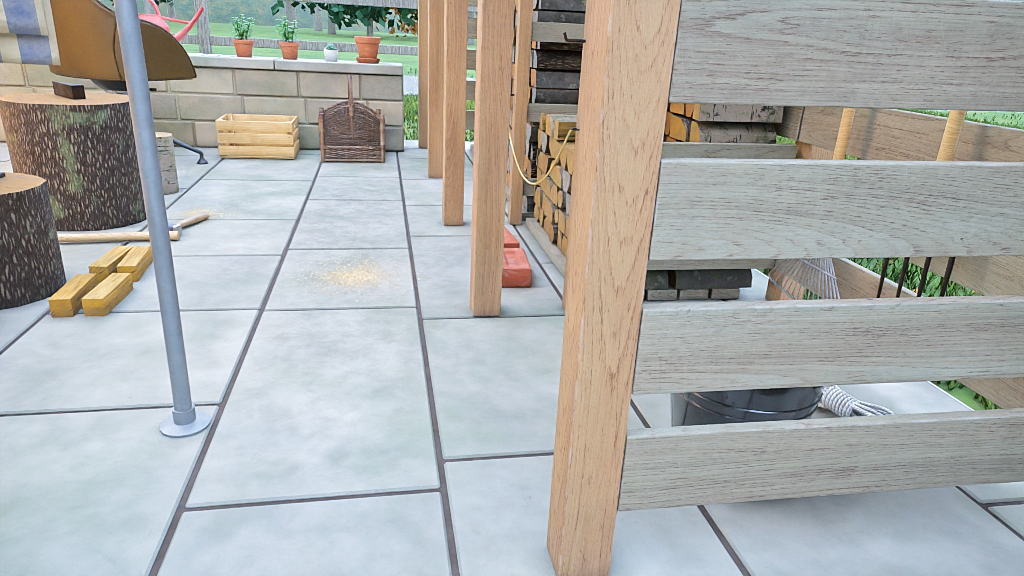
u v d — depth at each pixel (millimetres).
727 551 1106
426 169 3875
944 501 1250
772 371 946
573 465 944
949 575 1076
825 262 1737
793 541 1128
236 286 2061
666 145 1885
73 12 3082
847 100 823
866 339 955
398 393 1511
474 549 1074
